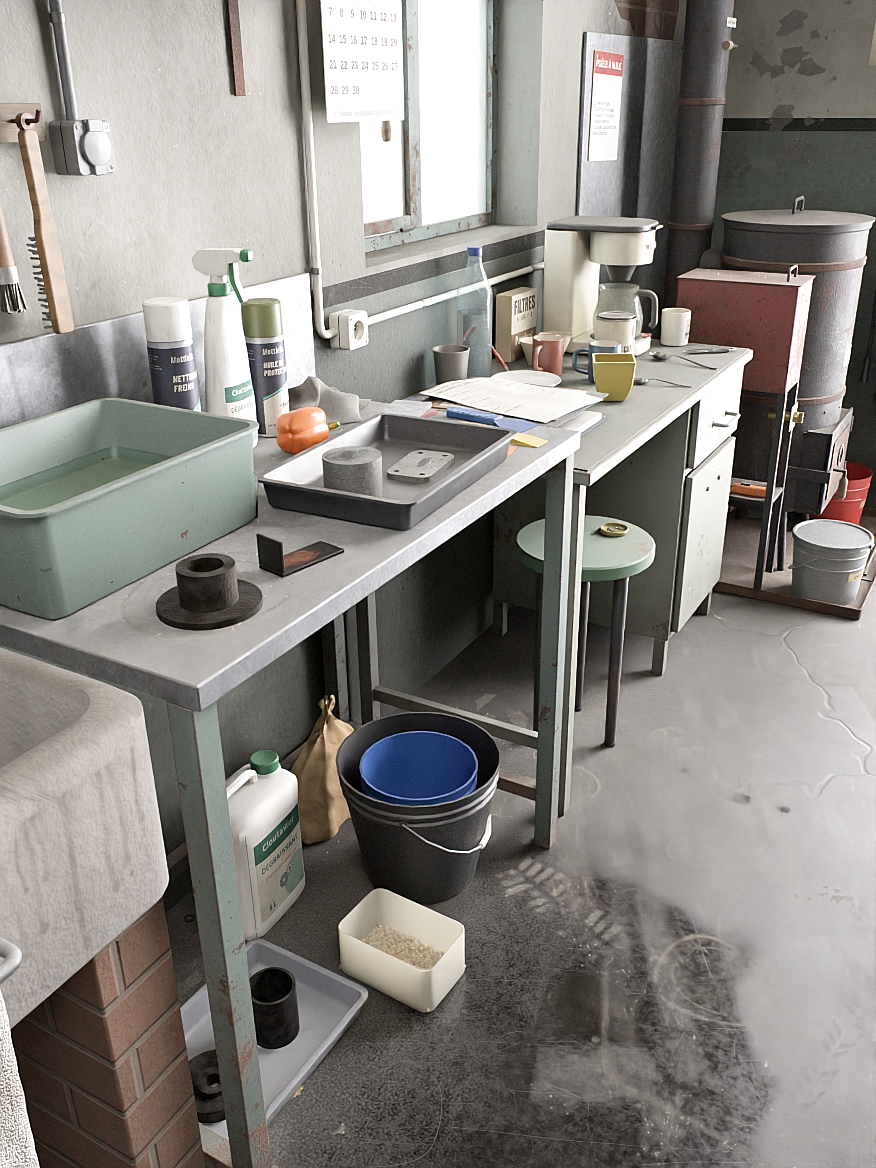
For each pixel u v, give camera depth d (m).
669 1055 1.619
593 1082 1.576
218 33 1.589
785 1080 1.575
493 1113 1.531
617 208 3.096
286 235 1.824
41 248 1.332
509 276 2.559
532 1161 1.461
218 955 1.147
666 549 2.535
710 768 2.303
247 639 1.076
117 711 0.938
